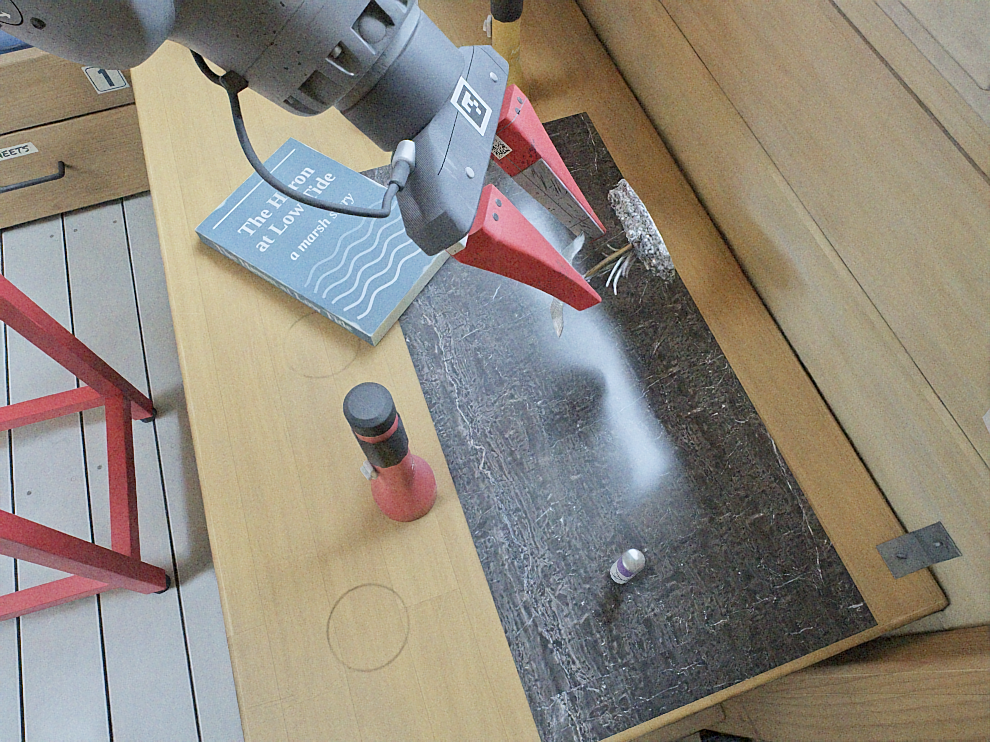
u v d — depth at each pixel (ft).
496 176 1.989
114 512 3.622
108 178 4.830
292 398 1.681
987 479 1.295
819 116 1.418
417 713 1.374
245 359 1.729
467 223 1.042
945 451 1.369
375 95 1.019
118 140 4.595
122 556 3.411
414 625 1.448
